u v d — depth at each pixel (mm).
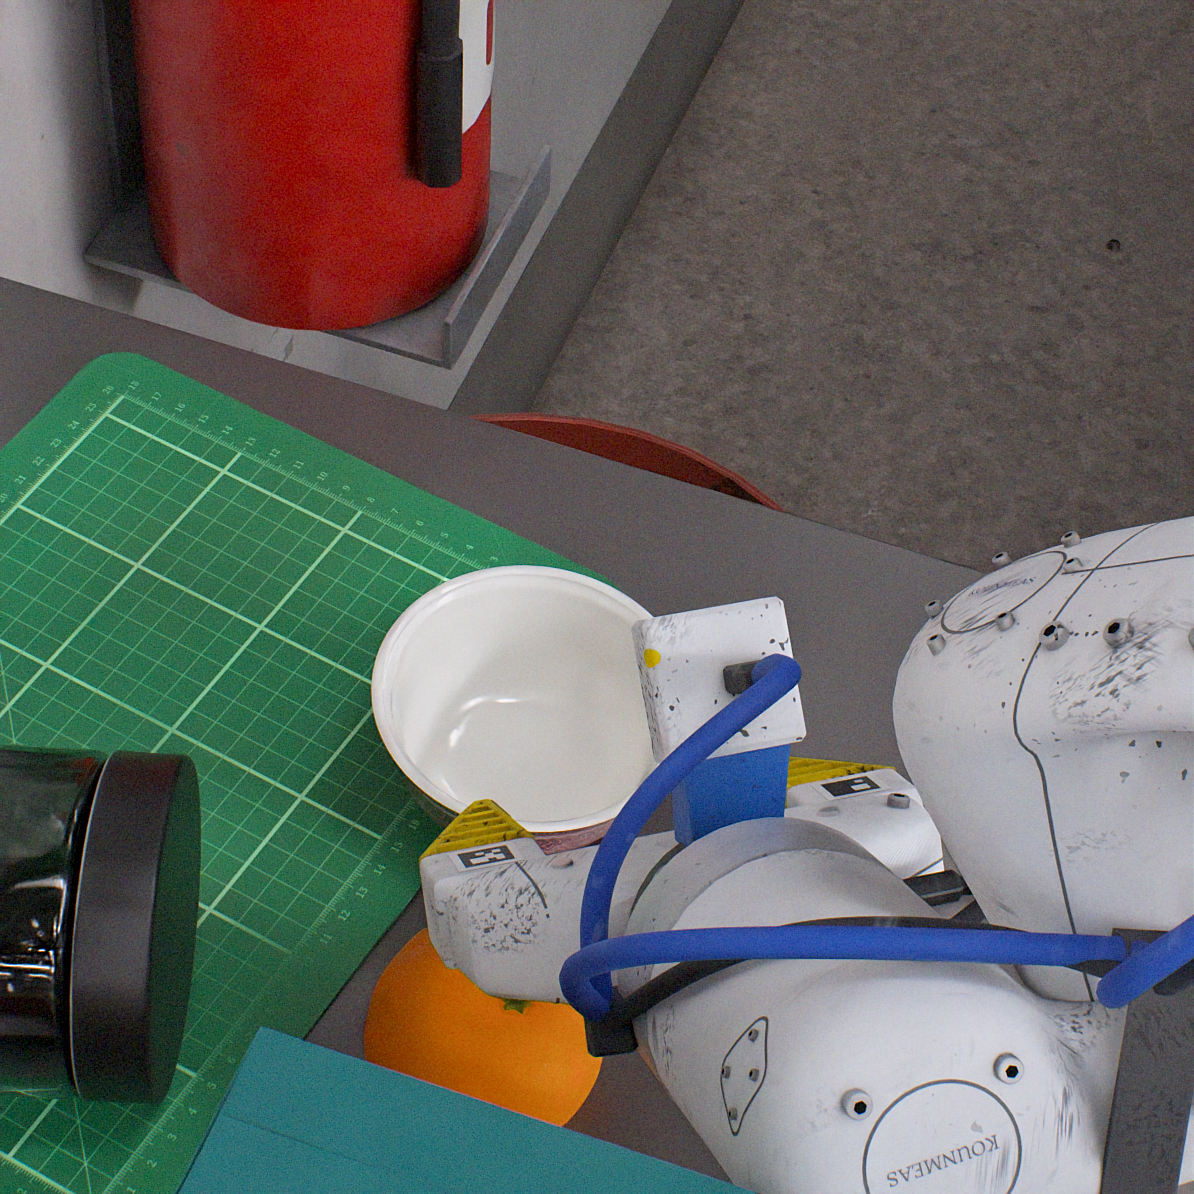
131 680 1038
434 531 1089
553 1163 599
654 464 1729
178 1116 932
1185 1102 660
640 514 1103
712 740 730
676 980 707
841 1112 647
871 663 1065
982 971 665
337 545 1082
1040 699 636
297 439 1113
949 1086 651
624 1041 760
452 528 1090
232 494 1094
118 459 1101
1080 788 650
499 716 1027
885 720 1049
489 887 820
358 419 1124
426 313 1383
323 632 1056
